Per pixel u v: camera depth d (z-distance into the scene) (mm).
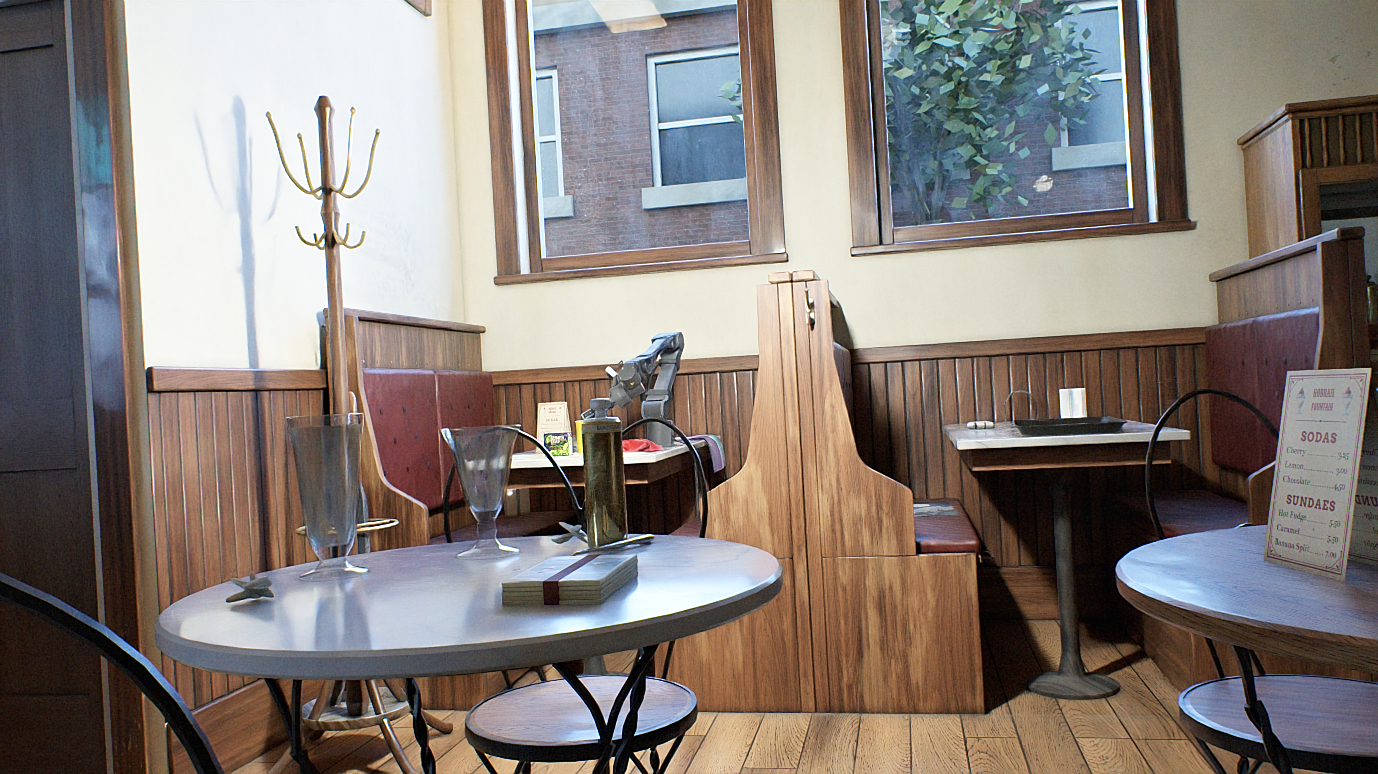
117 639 409
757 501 2959
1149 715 2757
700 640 2997
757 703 2965
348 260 3456
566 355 4272
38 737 2665
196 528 2642
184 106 2692
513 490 4113
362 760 2750
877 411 4016
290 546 3038
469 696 3144
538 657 781
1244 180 3746
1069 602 3023
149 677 412
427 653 766
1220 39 3757
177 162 2653
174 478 2573
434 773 1183
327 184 2729
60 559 2662
